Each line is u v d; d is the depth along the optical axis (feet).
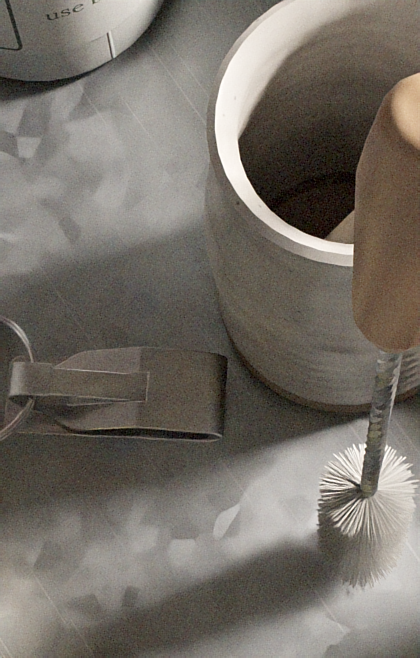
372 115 1.564
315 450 1.666
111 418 1.662
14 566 1.678
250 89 1.395
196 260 1.720
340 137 1.607
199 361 1.662
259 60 1.372
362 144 1.618
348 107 1.555
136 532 1.671
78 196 1.749
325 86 1.512
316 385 1.582
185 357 1.662
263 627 1.637
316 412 1.674
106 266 1.730
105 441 1.693
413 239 0.856
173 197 1.737
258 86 1.418
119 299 1.721
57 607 1.665
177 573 1.658
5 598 1.673
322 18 1.373
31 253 1.742
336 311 1.407
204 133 1.747
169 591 1.655
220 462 1.675
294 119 1.555
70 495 1.686
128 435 1.688
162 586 1.657
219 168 1.342
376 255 0.894
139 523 1.672
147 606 1.655
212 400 1.655
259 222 1.329
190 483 1.674
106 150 1.756
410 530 1.640
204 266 1.718
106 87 1.770
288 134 1.575
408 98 0.789
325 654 1.625
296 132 1.579
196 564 1.657
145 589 1.658
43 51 1.701
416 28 1.368
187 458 1.680
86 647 1.654
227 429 1.681
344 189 1.693
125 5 1.683
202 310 1.709
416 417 1.661
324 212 1.690
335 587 1.637
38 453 1.699
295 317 1.439
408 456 1.655
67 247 1.739
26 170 1.762
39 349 1.721
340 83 1.509
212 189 1.423
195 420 1.650
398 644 1.619
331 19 1.374
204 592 1.651
